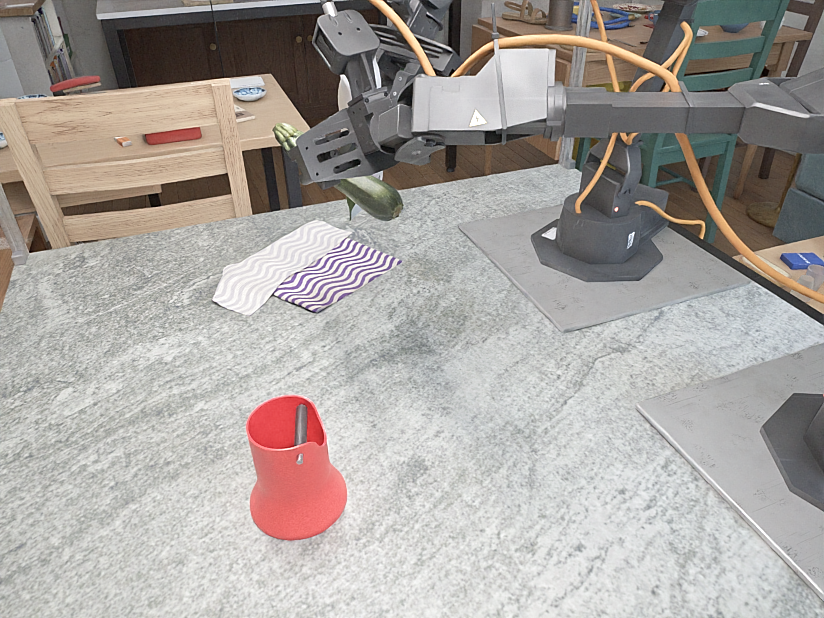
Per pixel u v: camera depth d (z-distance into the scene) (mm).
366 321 892
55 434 712
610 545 587
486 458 677
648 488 641
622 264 984
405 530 603
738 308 910
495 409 740
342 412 739
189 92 1130
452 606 538
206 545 590
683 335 857
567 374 792
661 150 2221
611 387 770
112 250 1073
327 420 728
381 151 556
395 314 905
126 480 656
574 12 2645
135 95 1097
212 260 1041
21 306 931
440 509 623
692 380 780
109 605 541
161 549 587
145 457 682
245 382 784
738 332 862
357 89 555
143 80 3470
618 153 927
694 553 578
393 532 601
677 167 3242
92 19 3614
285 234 1115
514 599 543
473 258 1038
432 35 713
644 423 719
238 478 657
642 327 873
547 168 1361
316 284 969
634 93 486
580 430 711
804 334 856
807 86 468
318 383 782
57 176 1157
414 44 537
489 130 476
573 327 863
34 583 558
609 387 771
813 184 2279
